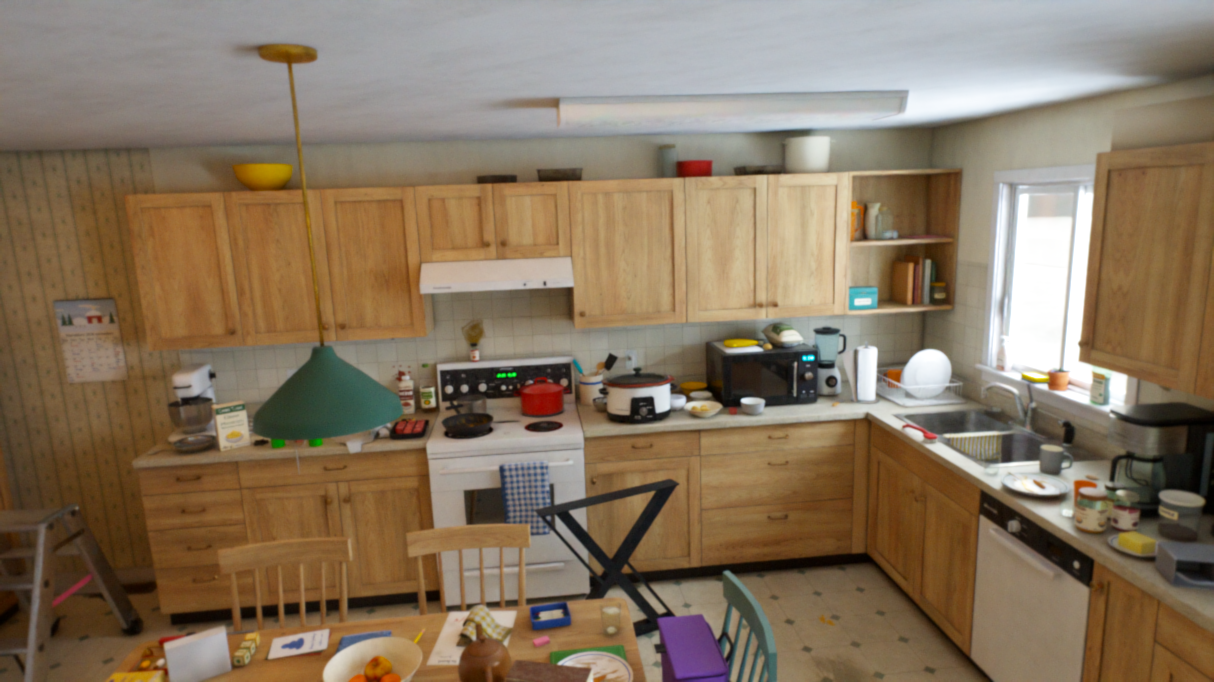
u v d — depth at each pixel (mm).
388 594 3885
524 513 3649
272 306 3745
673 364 4363
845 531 4035
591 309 3933
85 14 1310
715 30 1599
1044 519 2557
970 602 3097
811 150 3981
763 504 3949
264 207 3651
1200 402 2651
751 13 1462
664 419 3855
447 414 4110
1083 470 2969
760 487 3928
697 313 3995
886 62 2070
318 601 3849
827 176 3932
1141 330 2506
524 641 2218
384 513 3730
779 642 3451
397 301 3811
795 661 3306
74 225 3856
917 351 4523
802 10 1454
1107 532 2434
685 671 1911
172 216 3611
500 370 4179
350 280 3764
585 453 3781
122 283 3936
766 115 2641
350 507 3695
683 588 3958
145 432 4097
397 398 1832
